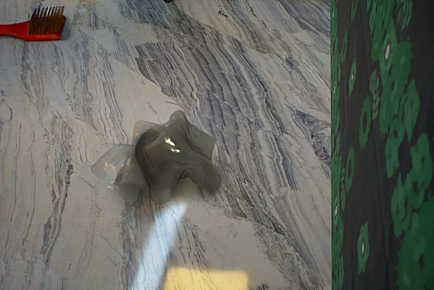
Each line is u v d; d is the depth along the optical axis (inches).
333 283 16.62
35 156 22.30
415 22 9.62
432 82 8.08
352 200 14.66
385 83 11.81
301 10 31.64
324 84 25.67
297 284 17.11
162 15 31.71
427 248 7.39
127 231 19.02
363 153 13.71
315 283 17.11
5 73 27.34
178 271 17.64
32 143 22.96
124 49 28.81
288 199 19.97
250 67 27.04
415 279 7.80
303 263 17.72
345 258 14.74
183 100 25.03
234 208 19.71
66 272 17.75
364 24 16.22
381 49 12.79
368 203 12.22
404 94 9.84
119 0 33.46
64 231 19.12
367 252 11.68
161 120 23.91
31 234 19.06
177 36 29.72
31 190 20.77
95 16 31.89
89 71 27.23
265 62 27.35
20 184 21.04
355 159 14.96
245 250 18.21
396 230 9.28
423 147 8.17
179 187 20.63
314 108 24.23
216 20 31.02
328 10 31.53
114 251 18.36
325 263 17.70
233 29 30.13
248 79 26.21
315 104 24.46
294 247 18.24
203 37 29.54
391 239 9.58
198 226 19.10
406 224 8.66
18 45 29.51
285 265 17.69
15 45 29.52
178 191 20.47
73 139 23.08
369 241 11.60
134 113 24.38
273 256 17.98
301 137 22.70
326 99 24.73
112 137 23.10
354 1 19.55
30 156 22.31
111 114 24.37
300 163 21.46
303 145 22.30
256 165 21.45
